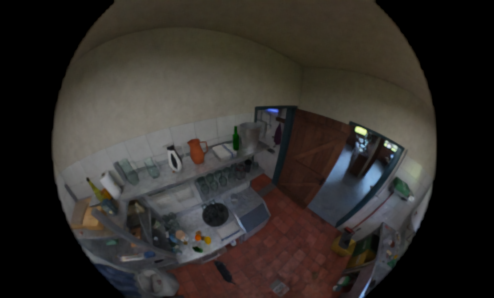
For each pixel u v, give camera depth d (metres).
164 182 0.559
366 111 0.776
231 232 0.933
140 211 0.591
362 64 0.468
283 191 2.372
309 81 1.349
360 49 0.297
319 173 1.508
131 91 0.396
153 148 0.640
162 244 0.601
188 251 0.665
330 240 1.138
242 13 0.337
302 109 1.632
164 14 0.196
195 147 0.695
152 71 0.434
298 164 1.836
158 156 0.686
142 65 0.369
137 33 0.216
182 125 0.730
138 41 0.258
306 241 1.276
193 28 0.429
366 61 0.379
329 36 0.366
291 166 1.991
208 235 0.878
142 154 0.591
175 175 0.630
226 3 0.242
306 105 1.545
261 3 0.241
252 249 1.278
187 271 0.775
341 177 2.650
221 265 0.888
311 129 1.480
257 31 0.551
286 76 1.185
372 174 2.416
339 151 1.160
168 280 0.418
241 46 0.703
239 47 0.699
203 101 0.757
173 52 0.455
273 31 0.524
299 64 1.243
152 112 0.550
